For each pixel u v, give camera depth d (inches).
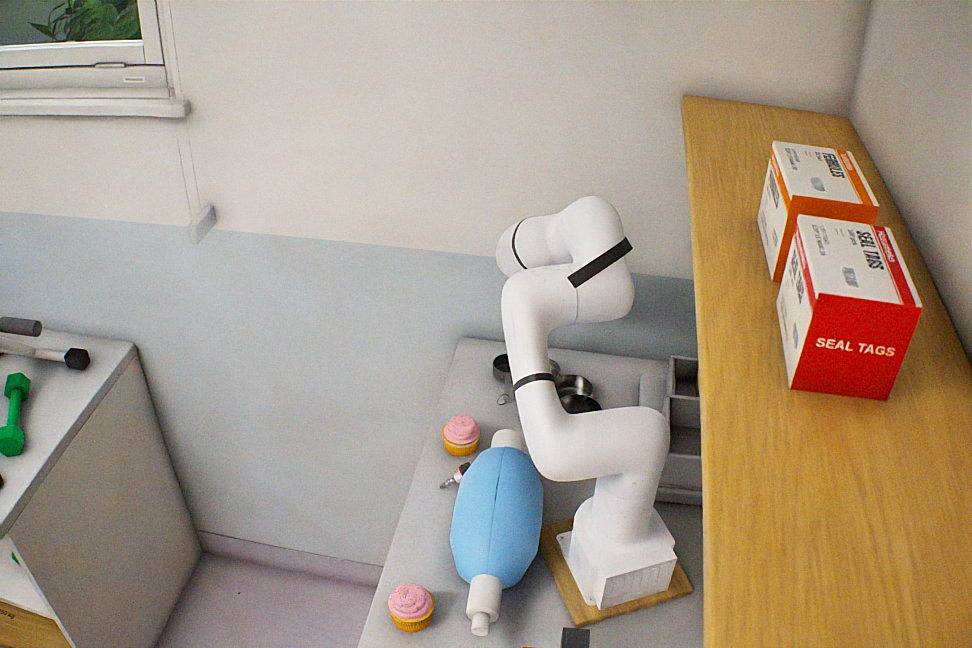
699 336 29.30
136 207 60.98
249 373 69.29
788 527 21.50
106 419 65.97
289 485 77.28
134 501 71.67
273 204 58.71
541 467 37.93
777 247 31.01
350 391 68.35
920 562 20.27
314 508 78.68
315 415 70.83
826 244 26.27
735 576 20.20
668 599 43.06
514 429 54.24
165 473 77.48
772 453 23.85
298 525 80.87
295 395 69.83
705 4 45.21
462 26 48.68
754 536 21.28
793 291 27.47
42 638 70.31
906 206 36.29
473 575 41.29
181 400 73.05
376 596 43.27
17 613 72.28
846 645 18.30
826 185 29.95
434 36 49.35
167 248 62.83
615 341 60.65
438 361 64.73
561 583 43.68
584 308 40.69
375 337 64.41
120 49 55.26
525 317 39.45
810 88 46.89
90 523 64.26
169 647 76.85
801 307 25.98
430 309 61.86
